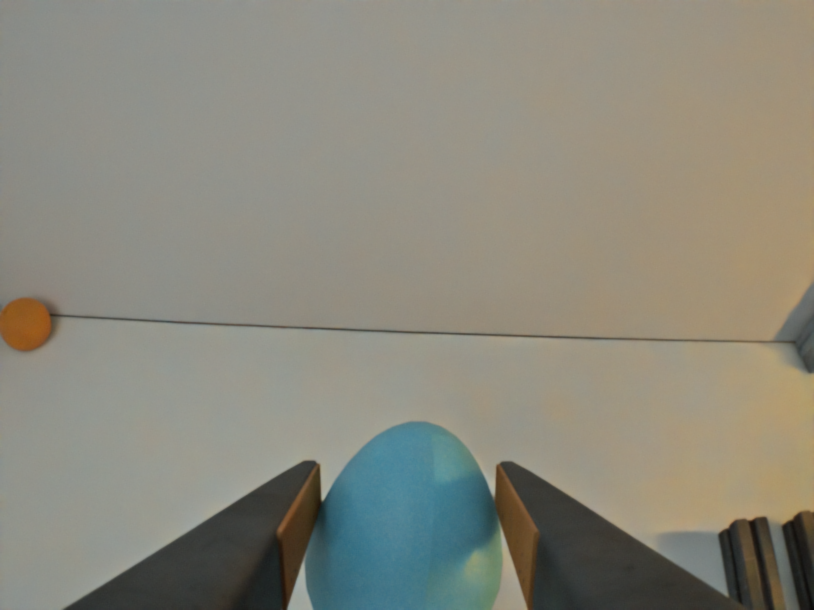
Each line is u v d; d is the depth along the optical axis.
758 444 0.436
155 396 0.464
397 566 0.142
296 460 0.431
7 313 0.455
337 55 0.325
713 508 0.401
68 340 0.499
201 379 0.476
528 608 0.118
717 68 0.313
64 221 0.427
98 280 0.478
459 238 0.430
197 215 0.421
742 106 0.330
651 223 0.410
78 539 0.376
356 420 0.455
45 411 0.448
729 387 0.475
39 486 0.401
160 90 0.342
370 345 0.503
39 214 0.421
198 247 0.446
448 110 0.351
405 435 0.165
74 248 0.449
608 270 0.448
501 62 0.325
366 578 0.143
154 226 0.430
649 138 0.356
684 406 0.463
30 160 0.381
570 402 0.467
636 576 0.089
